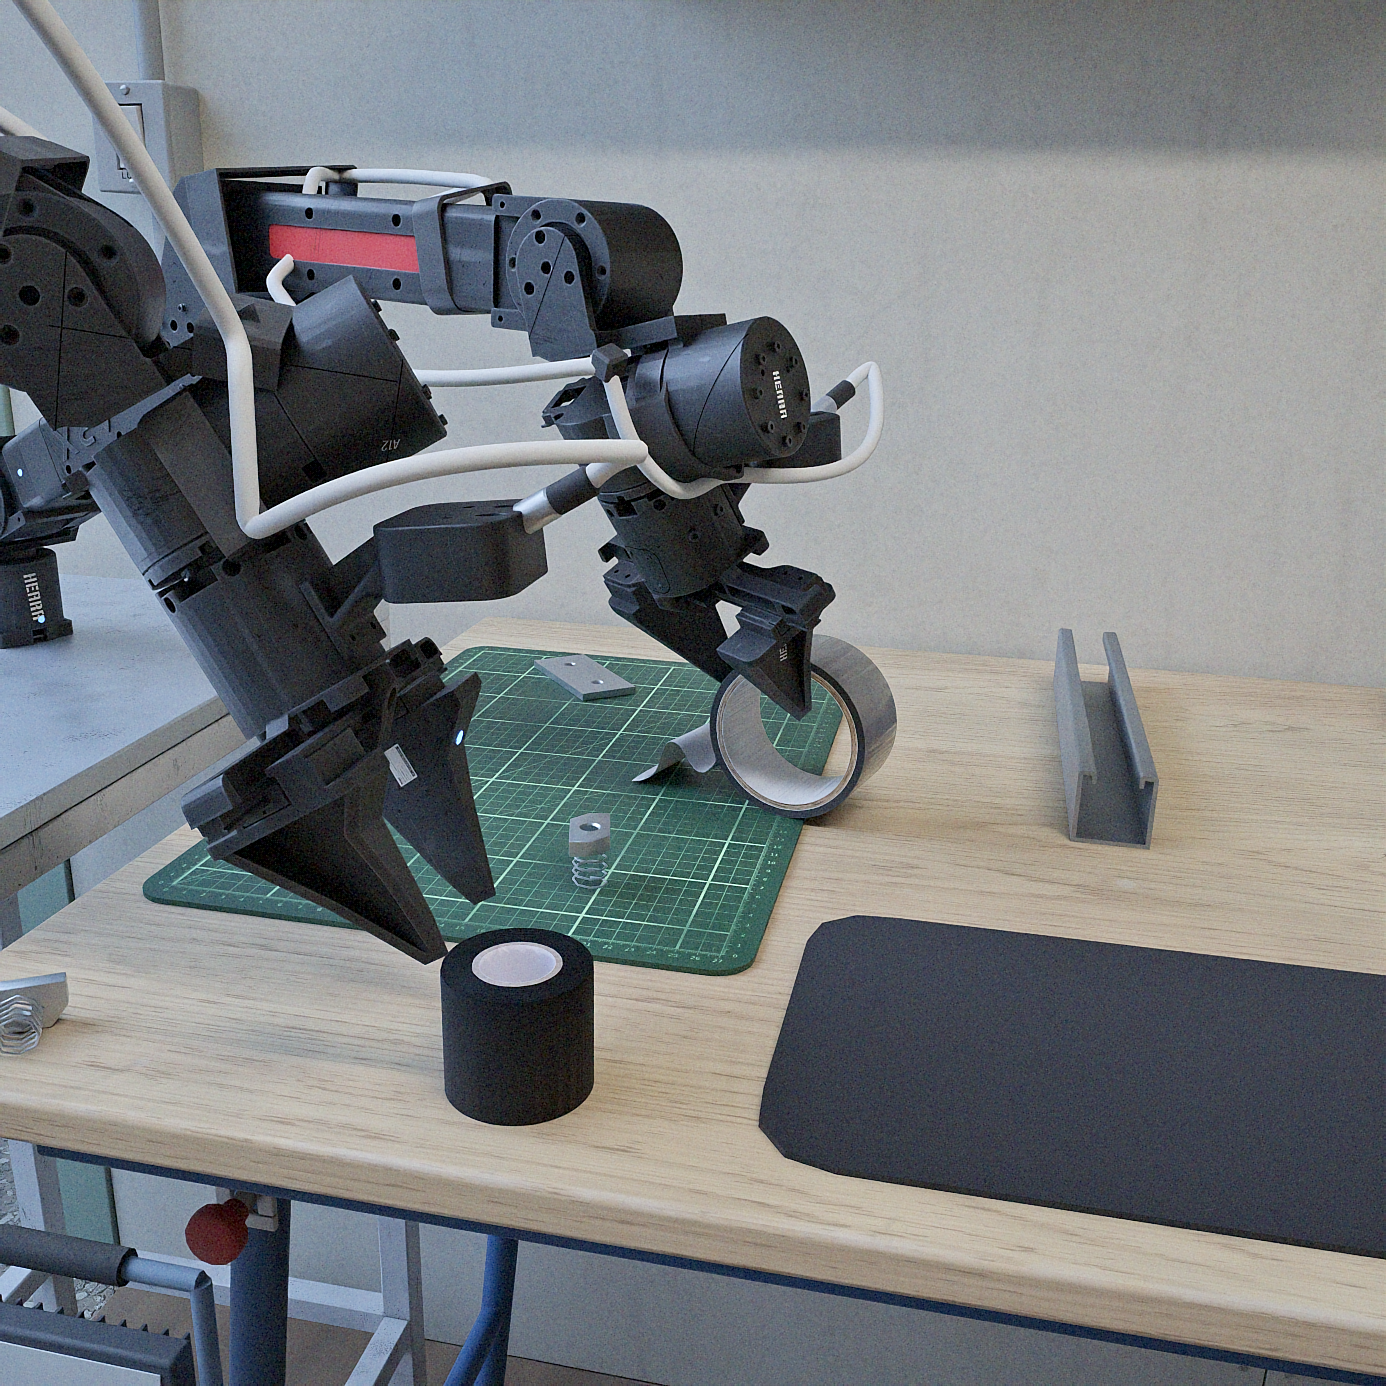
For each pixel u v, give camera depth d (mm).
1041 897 672
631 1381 1389
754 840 722
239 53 1078
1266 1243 437
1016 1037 545
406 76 1055
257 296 767
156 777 797
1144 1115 497
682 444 607
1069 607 1066
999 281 1007
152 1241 1481
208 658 458
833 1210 448
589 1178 461
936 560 1078
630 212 630
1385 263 949
